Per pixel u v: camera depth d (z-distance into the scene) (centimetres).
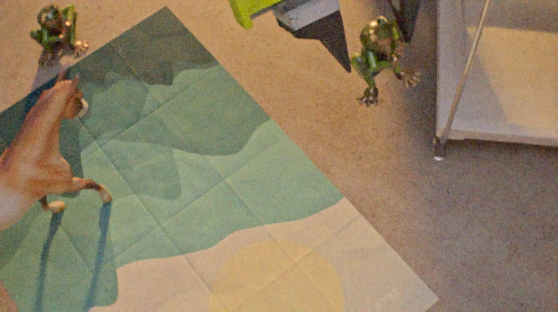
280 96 71.3
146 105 71.4
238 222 65.3
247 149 68.7
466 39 70.4
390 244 63.8
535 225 63.9
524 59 69.1
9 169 54.5
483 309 60.6
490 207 65.0
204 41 74.7
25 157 54.6
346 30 74.7
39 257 64.4
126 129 70.2
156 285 62.8
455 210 65.0
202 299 62.1
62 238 65.2
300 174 67.2
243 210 65.8
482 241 63.5
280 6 49.7
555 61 68.9
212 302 61.9
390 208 65.3
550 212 64.4
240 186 66.9
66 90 54.9
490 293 61.3
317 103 70.7
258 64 73.1
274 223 65.1
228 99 71.3
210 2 77.1
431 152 67.8
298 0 50.0
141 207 66.3
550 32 70.5
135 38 75.3
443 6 69.8
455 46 70.0
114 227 65.5
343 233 64.4
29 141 54.3
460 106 66.9
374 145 68.4
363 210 65.4
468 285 61.7
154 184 67.4
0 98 72.6
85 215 66.2
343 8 76.0
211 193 66.7
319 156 68.1
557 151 67.3
